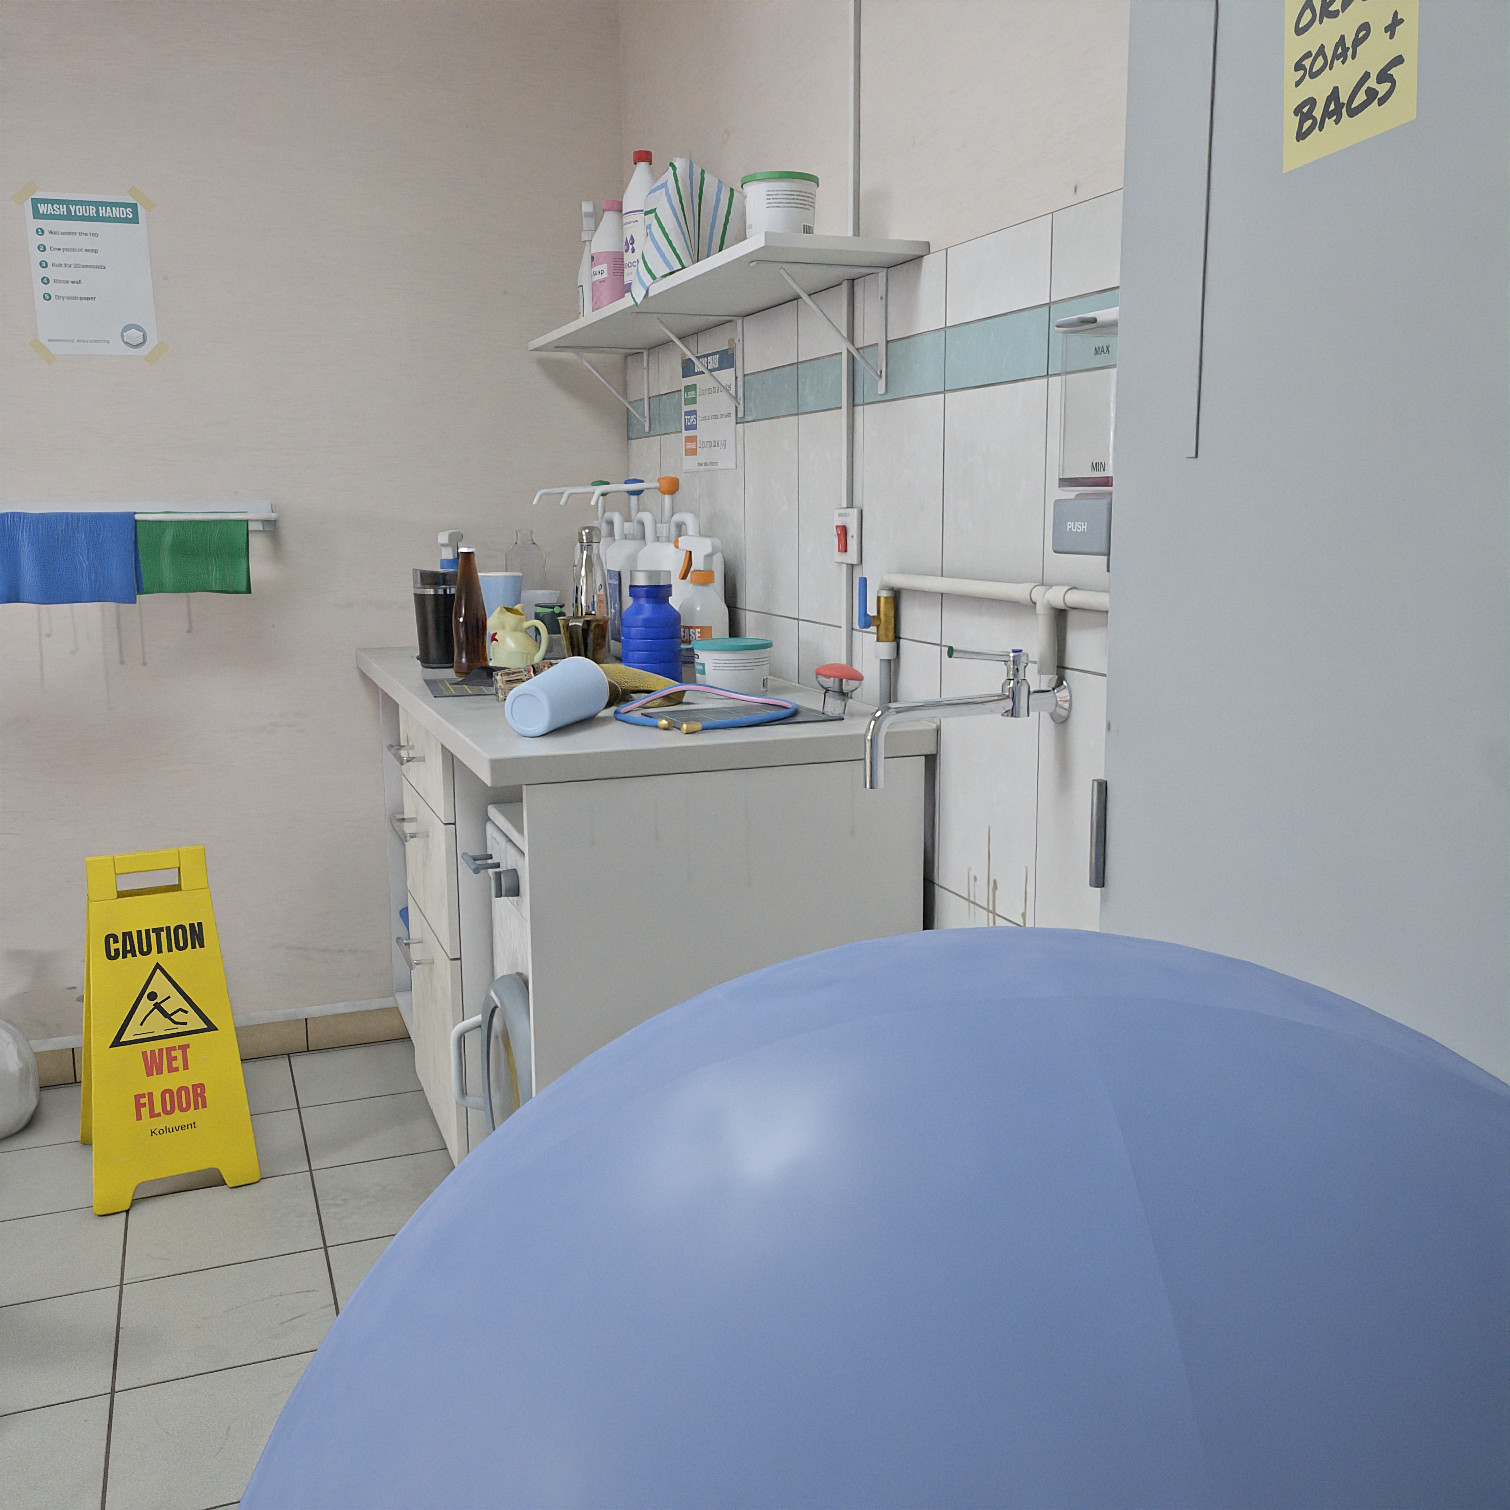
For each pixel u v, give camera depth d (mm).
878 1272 286
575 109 3172
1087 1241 285
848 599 2239
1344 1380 265
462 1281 337
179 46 2889
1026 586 1724
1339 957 651
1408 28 584
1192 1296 275
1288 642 668
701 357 2805
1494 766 567
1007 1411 261
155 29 2871
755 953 1961
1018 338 1756
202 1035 2617
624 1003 1905
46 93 2822
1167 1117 312
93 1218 2511
